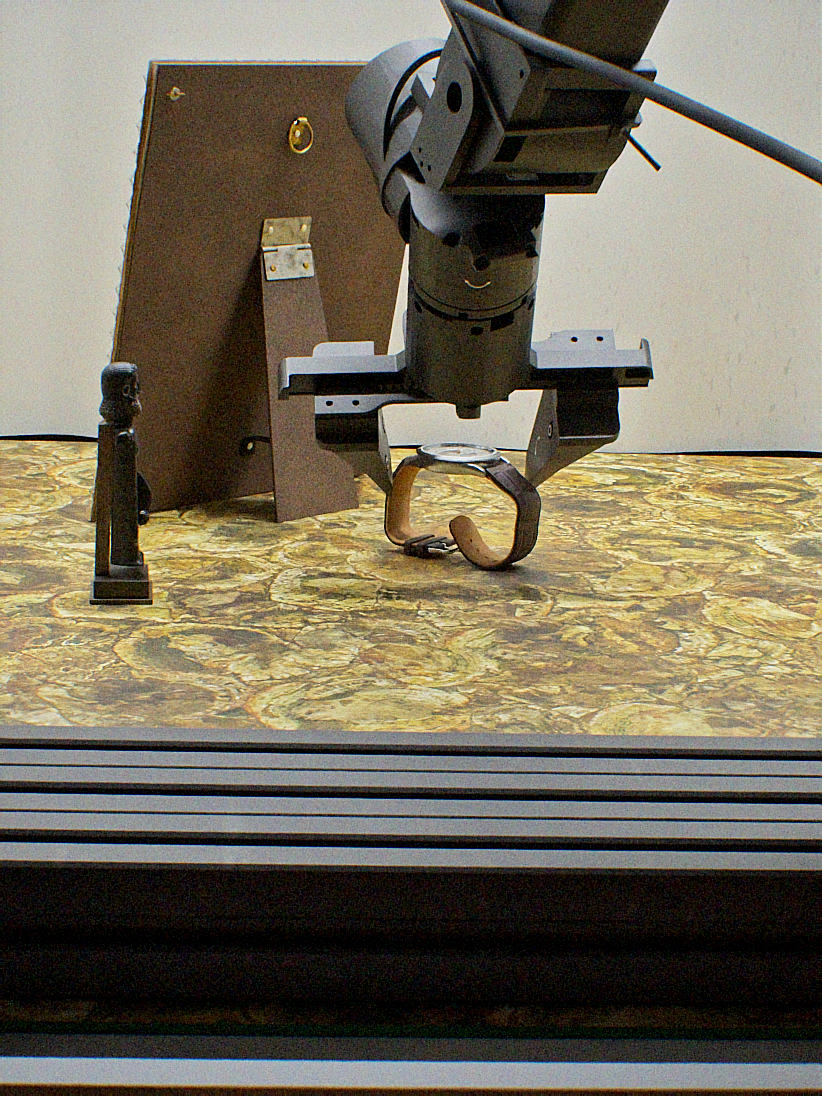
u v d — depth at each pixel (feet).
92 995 2.043
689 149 4.529
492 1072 1.957
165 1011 2.032
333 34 4.439
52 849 2.043
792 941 2.087
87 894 2.021
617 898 2.045
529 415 4.637
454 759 2.323
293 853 2.053
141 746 2.348
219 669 3.071
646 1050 2.008
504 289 3.202
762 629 3.356
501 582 3.580
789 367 4.695
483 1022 2.031
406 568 3.649
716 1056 2.000
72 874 2.016
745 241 4.606
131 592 3.383
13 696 2.923
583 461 4.552
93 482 4.212
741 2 4.484
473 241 3.125
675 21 4.463
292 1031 2.018
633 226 4.551
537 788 2.245
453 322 3.252
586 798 2.244
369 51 4.445
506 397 3.449
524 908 2.043
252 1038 2.007
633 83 2.613
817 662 3.194
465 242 3.123
